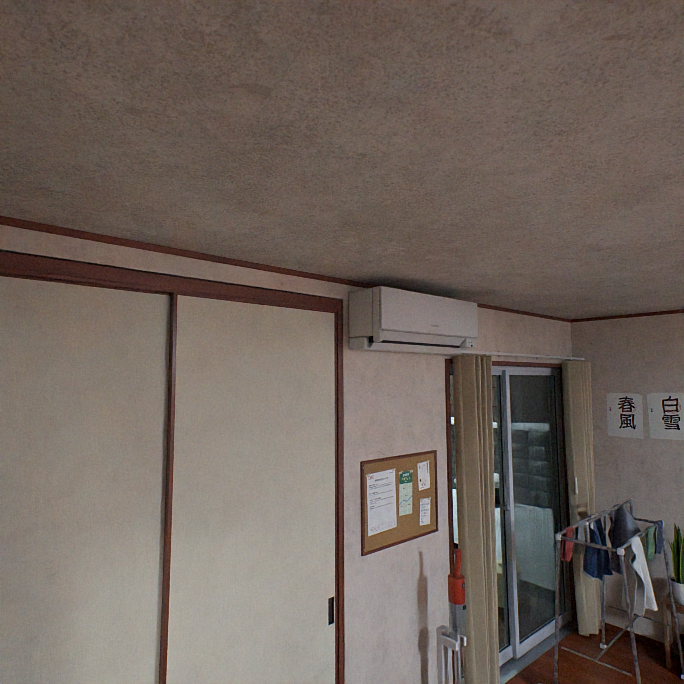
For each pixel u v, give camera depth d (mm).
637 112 935
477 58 772
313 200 1367
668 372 3612
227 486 1963
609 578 3842
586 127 986
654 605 2906
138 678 1740
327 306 2358
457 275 2360
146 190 1298
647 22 704
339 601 2301
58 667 1584
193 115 932
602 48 755
